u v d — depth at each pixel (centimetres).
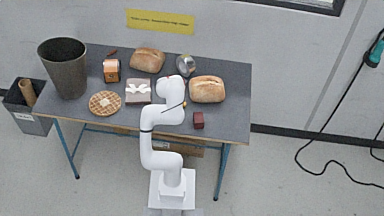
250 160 258.4
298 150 264.6
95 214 222.5
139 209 227.4
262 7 189.2
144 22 207.1
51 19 213.2
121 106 186.0
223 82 202.7
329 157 264.1
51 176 237.9
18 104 248.5
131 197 232.7
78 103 185.4
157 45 220.5
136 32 214.3
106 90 192.9
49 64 165.1
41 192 229.1
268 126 268.7
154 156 140.1
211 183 243.9
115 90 193.3
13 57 244.5
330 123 257.1
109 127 269.8
